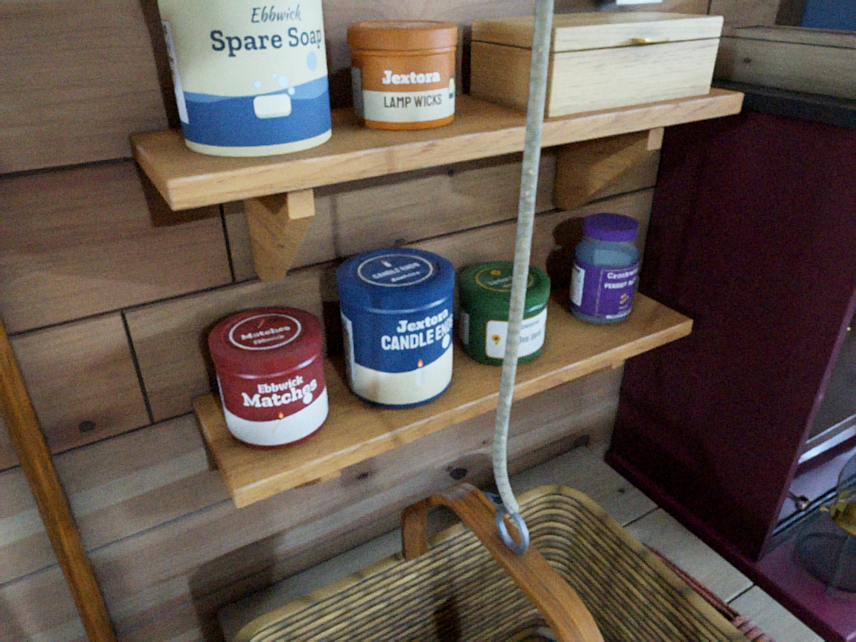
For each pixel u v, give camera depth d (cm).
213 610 83.8
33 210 53.7
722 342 89.2
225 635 80.4
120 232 58.0
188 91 46.1
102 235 57.3
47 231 54.9
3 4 47.2
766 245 79.8
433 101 54.0
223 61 44.0
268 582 86.7
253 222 61.2
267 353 56.6
